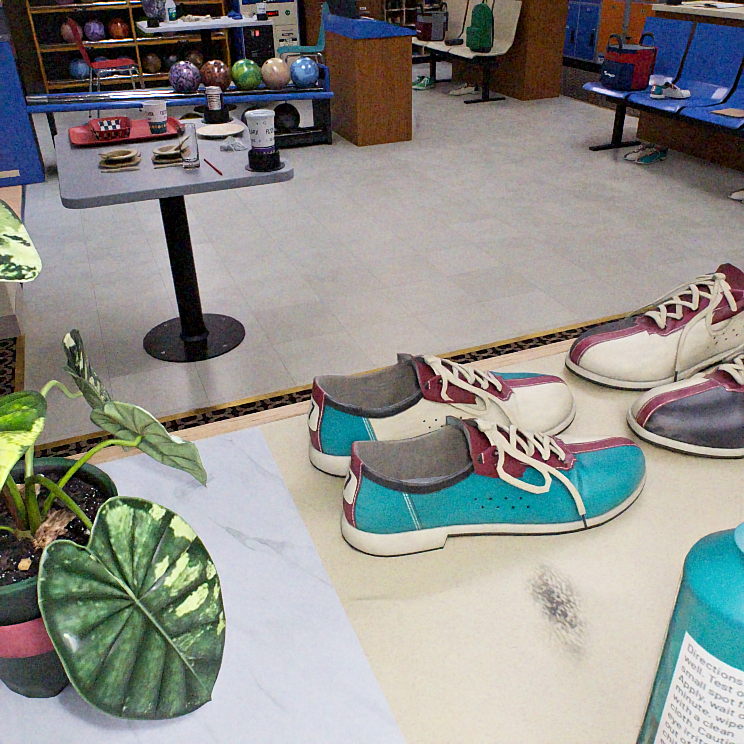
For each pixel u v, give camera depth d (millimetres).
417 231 3896
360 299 3189
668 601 528
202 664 397
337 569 562
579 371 771
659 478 645
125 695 349
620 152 5157
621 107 5118
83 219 4195
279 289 3300
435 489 544
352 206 4279
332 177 4799
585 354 767
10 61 4480
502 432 588
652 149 4913
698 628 333
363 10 8203
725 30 4481
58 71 7737
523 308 3075
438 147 5399
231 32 8118
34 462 490
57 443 2325
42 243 3877
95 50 7773
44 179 4861
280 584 547
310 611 524
